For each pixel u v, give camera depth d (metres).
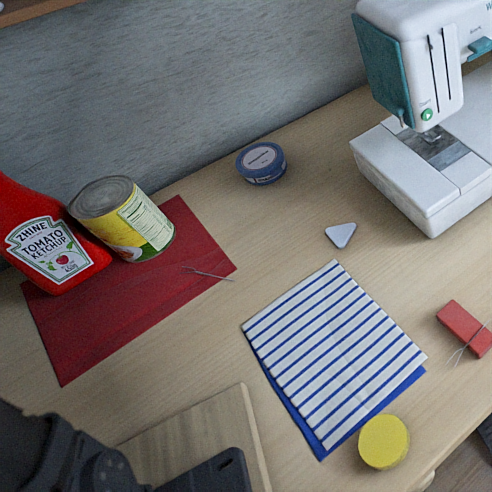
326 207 0.700
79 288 0.623
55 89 0.589
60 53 0.573
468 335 0.544
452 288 0.603
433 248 0.645
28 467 0.306
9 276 0.640
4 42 0.533
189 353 0.559
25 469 0.304
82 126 0.631
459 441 0.497
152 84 0.661
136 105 0.662
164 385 0.535
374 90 0.601
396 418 0.488
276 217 0.691
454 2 0.518
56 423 0.336
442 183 0.626
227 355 0.556
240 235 0.671
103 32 0.590
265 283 0.618
